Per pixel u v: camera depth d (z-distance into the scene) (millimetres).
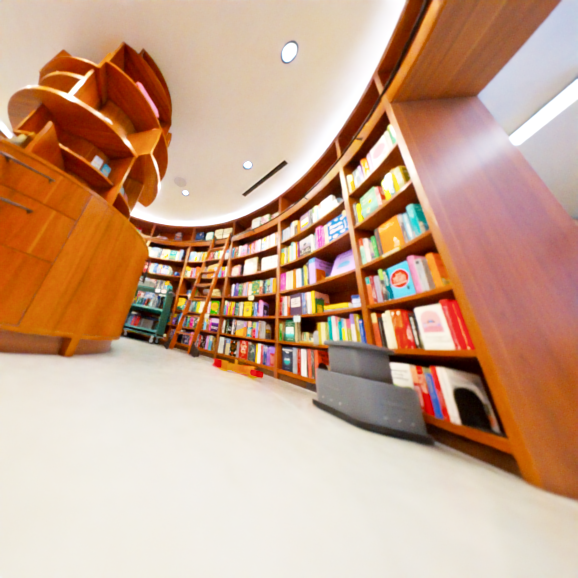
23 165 799
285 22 1589
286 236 2656
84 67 1495
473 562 253
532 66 1536
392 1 1402
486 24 1044
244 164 2867
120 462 290
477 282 816
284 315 2223
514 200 940
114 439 343
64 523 189
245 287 3003
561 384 643
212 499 259
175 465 311
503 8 992
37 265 803
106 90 1706
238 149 2677
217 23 1670
